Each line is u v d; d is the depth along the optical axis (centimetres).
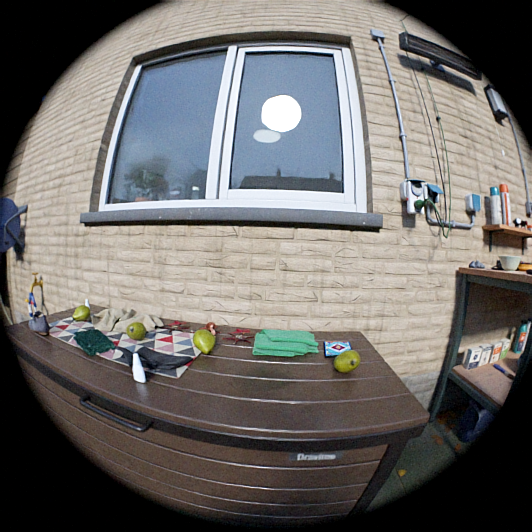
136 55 105.0
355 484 37.3
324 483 37.3
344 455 36.9
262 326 102.8
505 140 91.2
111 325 72.8
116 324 74.9
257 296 102.6
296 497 37.8
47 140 110.5
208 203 111.6
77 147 108.1
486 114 91.6
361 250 99.7
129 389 41.0
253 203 110.3
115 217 102.0
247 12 99.5
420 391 98.3
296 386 51.7
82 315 72.1
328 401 44.9
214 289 103.5
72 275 109.0
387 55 95.7
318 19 97.2
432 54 80.3
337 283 100.2
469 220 95.5
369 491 36.2
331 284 100.4
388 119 97.1
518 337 81.3
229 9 100.3
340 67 107.8
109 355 53.7
